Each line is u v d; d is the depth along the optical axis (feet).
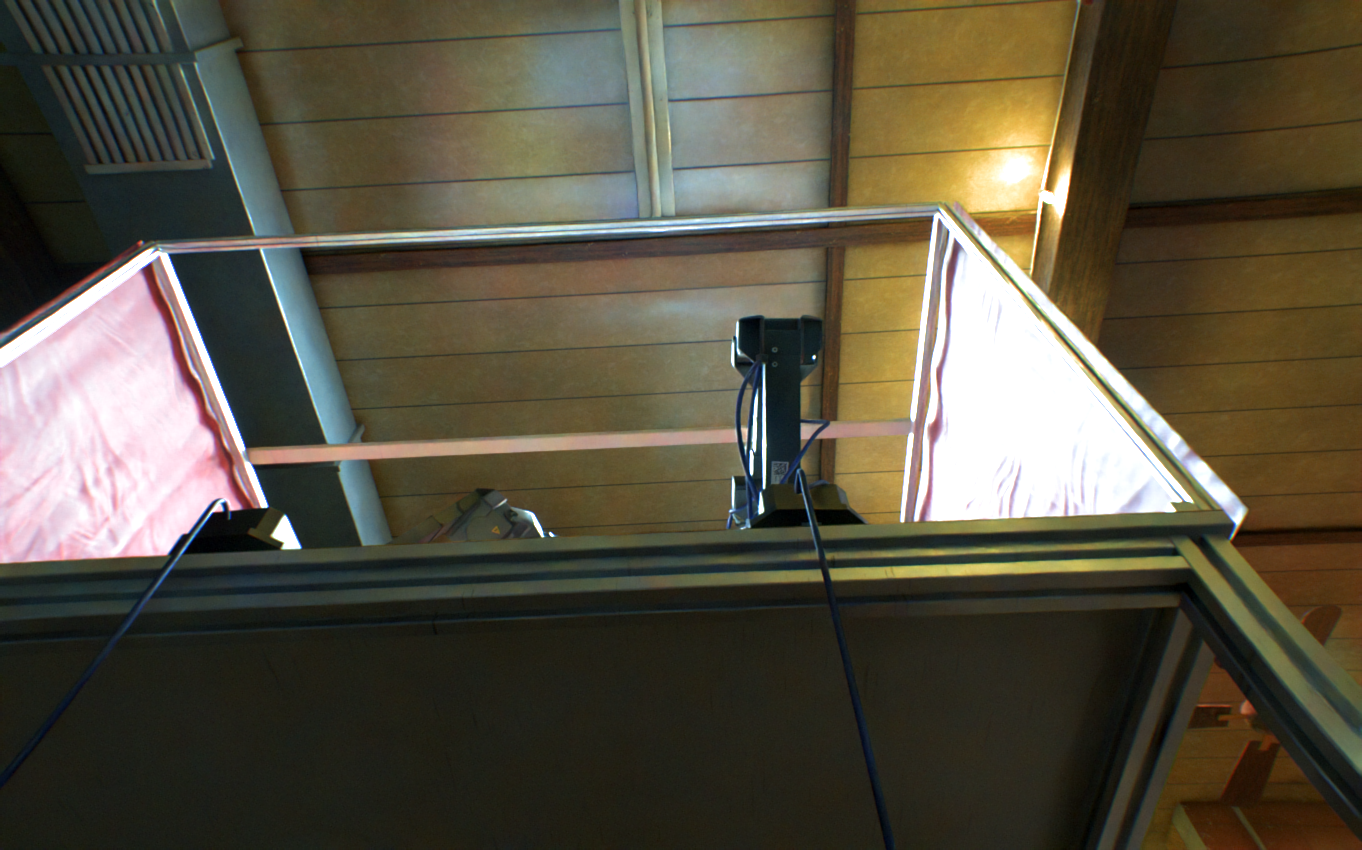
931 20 7.680
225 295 8.085
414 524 10.741
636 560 2.688
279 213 8.248
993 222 8.608
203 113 7.205
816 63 7.866
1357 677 12.275
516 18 7.653
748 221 5.355
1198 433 10.066
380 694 3.049
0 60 6.971
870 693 3.062
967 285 5.133
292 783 3.314
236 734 3.158
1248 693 2.318
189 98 7.104
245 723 3.126
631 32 7.512
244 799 3.365
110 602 2.657
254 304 8.136
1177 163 8.376
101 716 3.097
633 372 9.585
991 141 8.251
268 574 2.728
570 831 3.494
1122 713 3.033
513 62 7.848
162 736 3.160
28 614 2.634
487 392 9.717
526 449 6.342
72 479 4.769
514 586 2.618
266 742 3.183
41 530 4.535
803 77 7.929
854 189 8.490
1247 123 8.185
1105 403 3.298
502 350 9.429
